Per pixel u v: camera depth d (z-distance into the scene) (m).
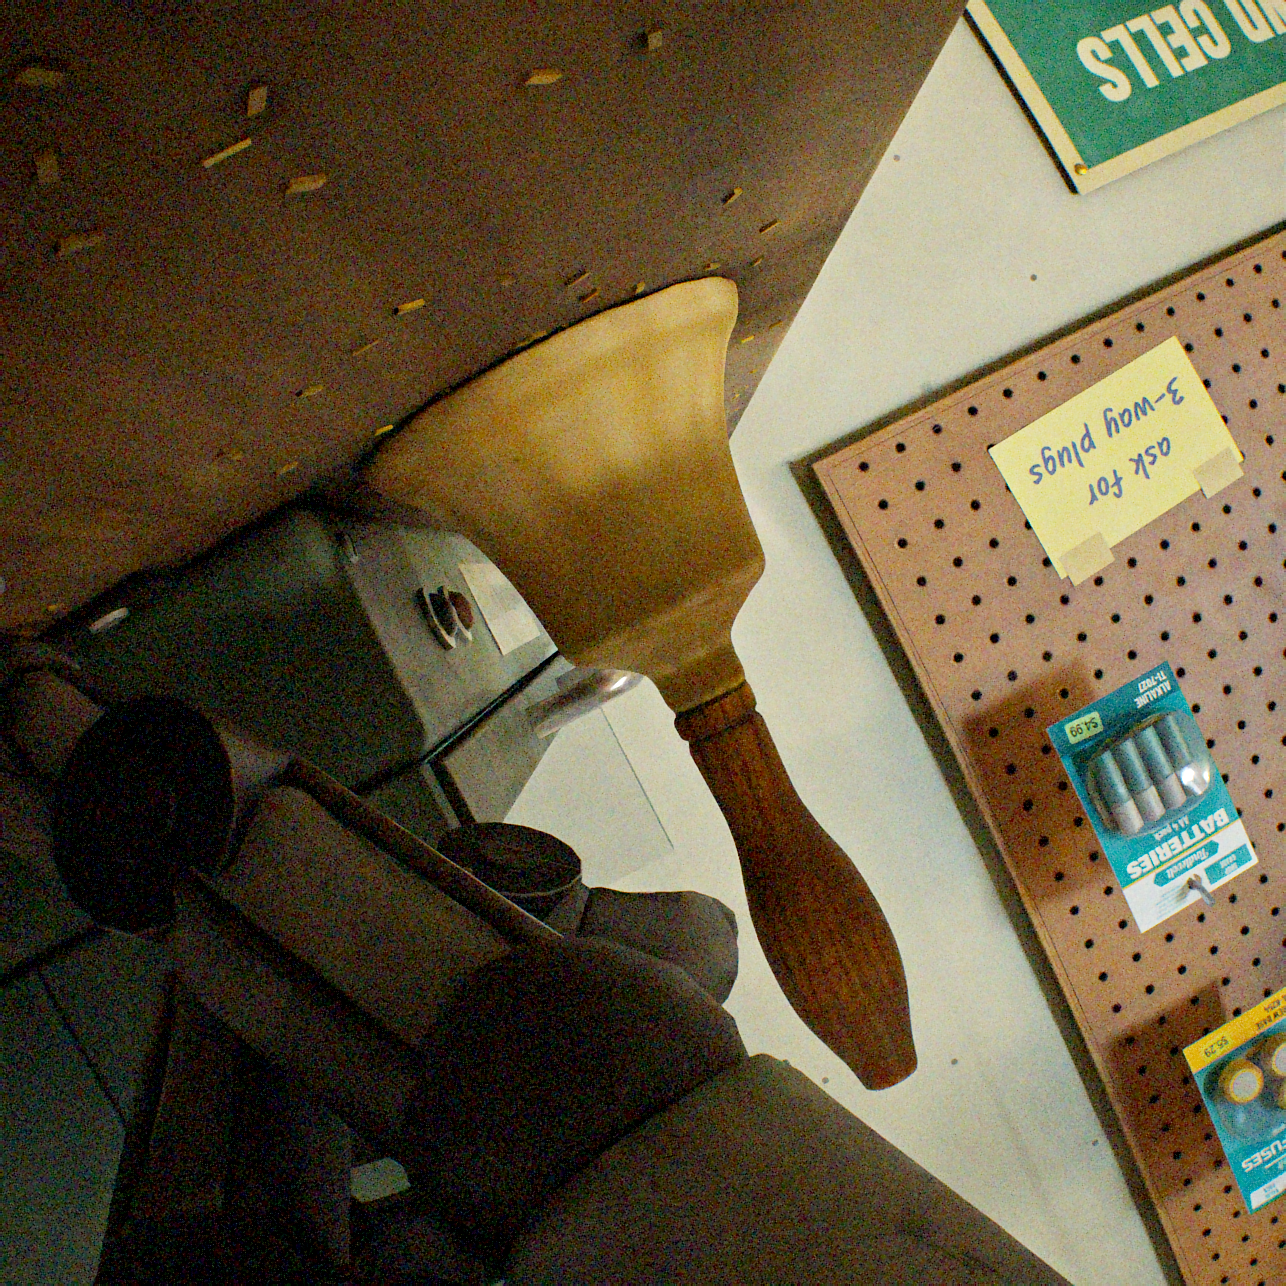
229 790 0.087
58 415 0.135
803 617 0.846
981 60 0.825
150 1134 0.093
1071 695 0.833
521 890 0.126
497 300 0.192
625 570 0.253
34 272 0.098
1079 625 0.830
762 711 0.850
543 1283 0.068
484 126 0.122
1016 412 0.823
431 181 0.130
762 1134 0.071
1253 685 0.832
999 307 0.835
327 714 0.257
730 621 0.270
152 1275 0.071
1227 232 0.831
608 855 0.691
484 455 0.245
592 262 0.198
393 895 0.087
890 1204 0.069
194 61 0.081
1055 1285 0.068
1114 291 0.834
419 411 0.242
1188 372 0.820
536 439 0.243
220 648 0.256
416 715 0.261
